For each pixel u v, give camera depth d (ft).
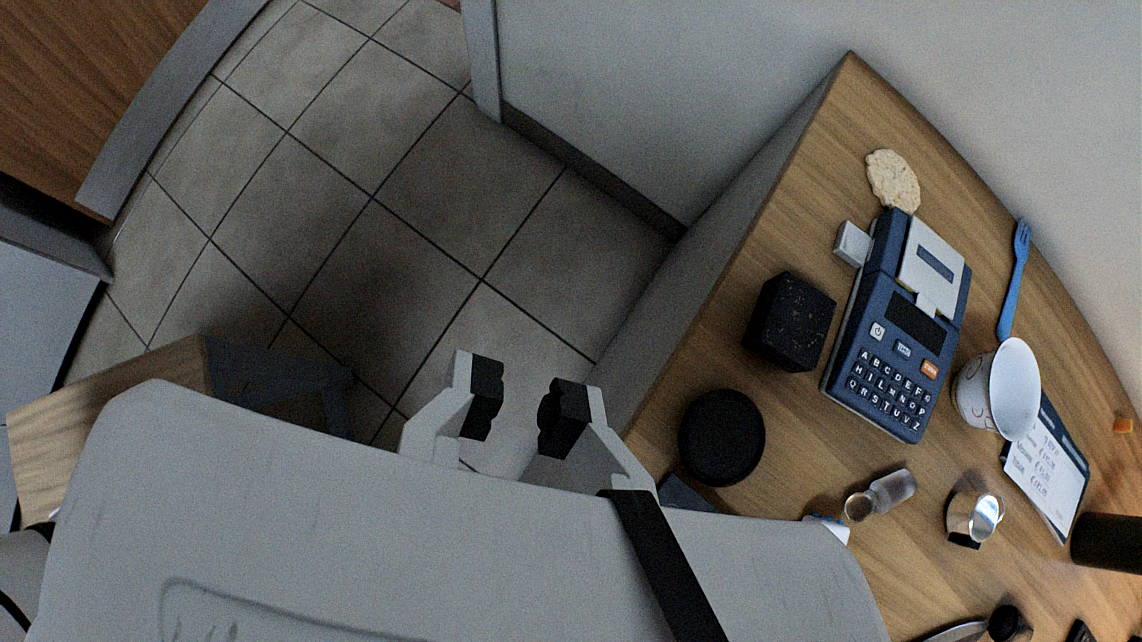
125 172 3.283
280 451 0.283
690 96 2.339
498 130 3.876
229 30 3.590
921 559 1.278
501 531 0.318
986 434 1.355
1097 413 1.441
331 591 0.238
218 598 0.206
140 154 3.366
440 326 3.642
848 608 0.378
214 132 3.652
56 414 1.458
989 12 0.976
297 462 0.284
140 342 3.359
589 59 2.561
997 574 1.298
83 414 1.482
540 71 2.950
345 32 3.881
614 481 0.428
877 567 1.262
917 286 1.217
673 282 2.377
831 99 1.444
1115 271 1.201
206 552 0.214
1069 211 1.240
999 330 1.390
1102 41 0.723
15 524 2.858
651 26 2.062
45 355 2.758
